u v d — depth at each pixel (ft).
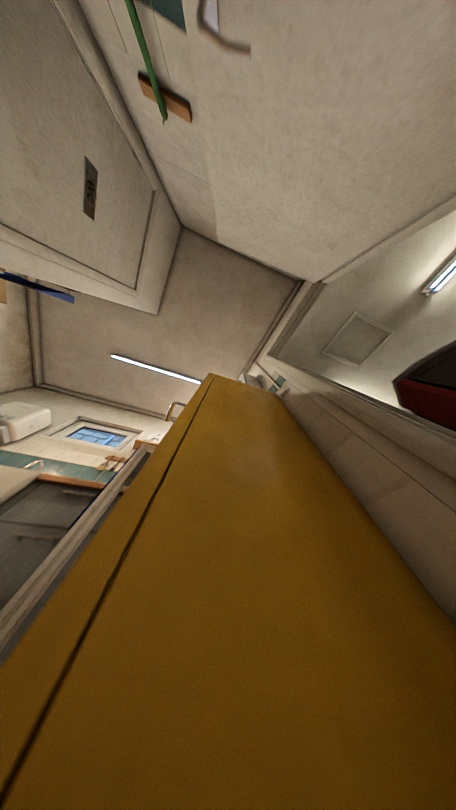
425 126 1.328
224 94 1.527
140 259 4.195
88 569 0.457
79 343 6.925
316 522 0.845
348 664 0.457
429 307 6.353
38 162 1.965
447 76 1.100
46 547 2.309
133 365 7.452
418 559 0.782
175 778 0.280
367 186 1.864
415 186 1.723
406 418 1.104
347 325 6.616
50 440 5.502
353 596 0.606
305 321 6.568
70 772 0.261
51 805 0.242
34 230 2.208
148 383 7.931
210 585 0.506
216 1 1.104
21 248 2.174
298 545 0.707
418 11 0.944
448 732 0.412
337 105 1.372
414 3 0.929
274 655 0.428
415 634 0.567
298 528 0.780
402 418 1.120
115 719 0.304
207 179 3.181
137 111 2.484
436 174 1.581
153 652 0.376
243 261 5.575
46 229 2.312
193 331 6.722
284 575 0.593
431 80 1.132
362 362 7.439
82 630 0.374
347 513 0.976
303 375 2.553
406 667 0.489
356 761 0.343
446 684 0.485
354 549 0.779
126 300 4.444
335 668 0.443
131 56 1.947
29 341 6.614
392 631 0.553
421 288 6.028
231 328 6.677
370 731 0.378
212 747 0.310
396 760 0.358
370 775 0.335
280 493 0.941
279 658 0.427
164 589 0.467
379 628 0.549
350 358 7.360
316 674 0.424
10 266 2.161
